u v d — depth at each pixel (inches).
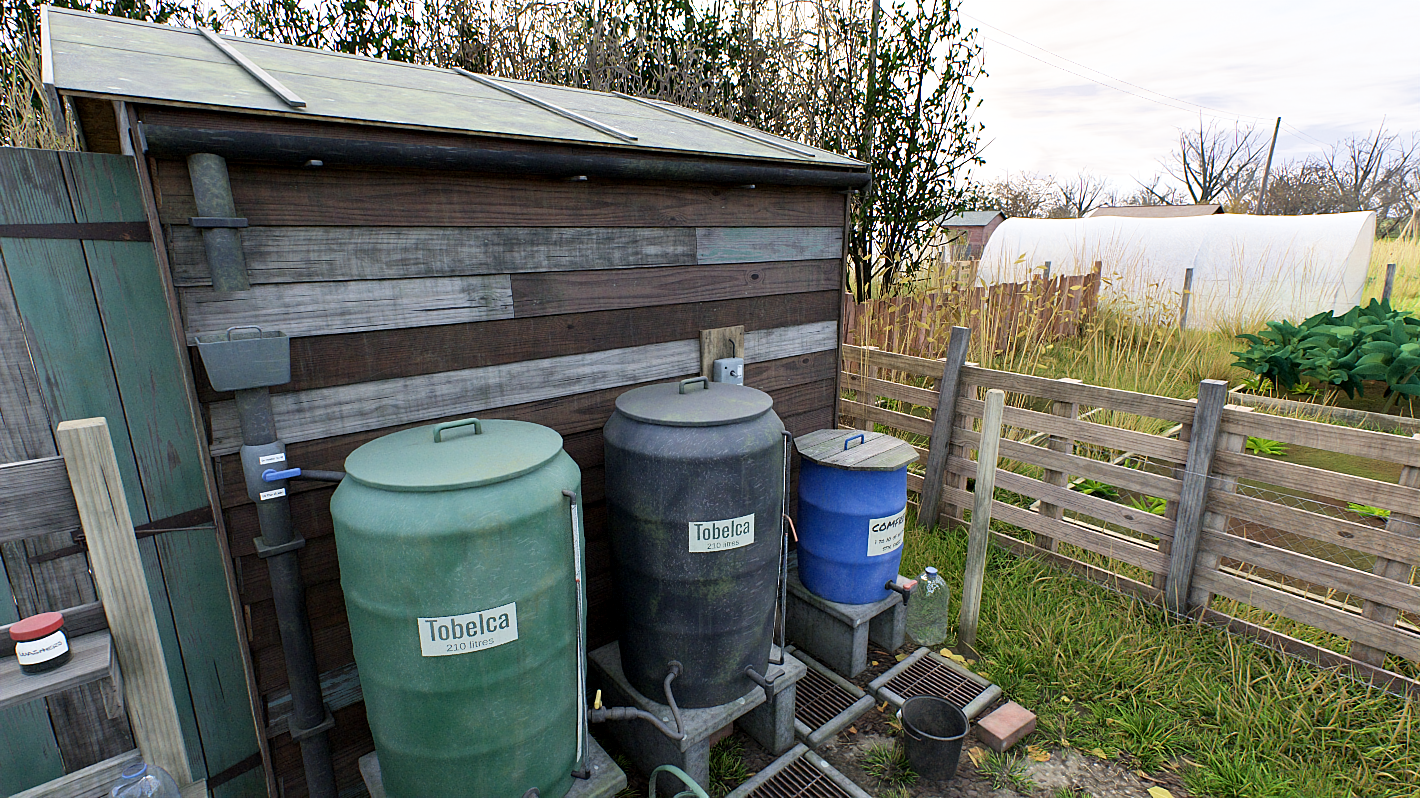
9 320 60.57
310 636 71.66
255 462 64.39
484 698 60.91
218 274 60.16
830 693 104.07
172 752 48.96
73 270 63.05
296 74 83.90
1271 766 91.54
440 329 77.09
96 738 70.51
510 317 81.84
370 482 57.11
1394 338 238.22
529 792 66.27
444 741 61.44
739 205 101.80
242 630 69.94
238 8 445.22
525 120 86.98
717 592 78.89
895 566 109.22
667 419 74.94
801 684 106.10
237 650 78.91
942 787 88.30
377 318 72.40
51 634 44.15
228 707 79.29
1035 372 330.66
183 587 73.77
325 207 67.37
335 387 71.39
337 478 66.37
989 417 104.46
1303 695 105.73
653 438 75.30
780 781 88.00
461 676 59.60
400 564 56.43
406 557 56.19
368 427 74.02
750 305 107.59
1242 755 90.77
